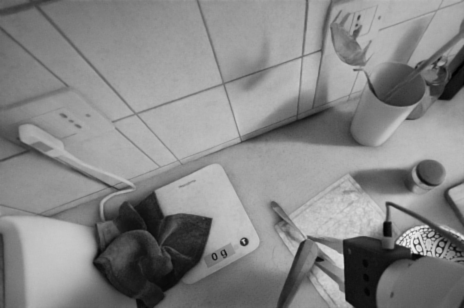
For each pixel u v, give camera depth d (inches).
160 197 18.59
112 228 15.71
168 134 16.63
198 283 17.24
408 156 20.87
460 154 21.00
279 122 21.24
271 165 20.41
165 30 10.83
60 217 18.69
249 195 19.49
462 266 6.16
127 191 19.27
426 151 21.05
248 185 19.78
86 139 14.10
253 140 21.19
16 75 9.90
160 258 15.53
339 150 20.97
